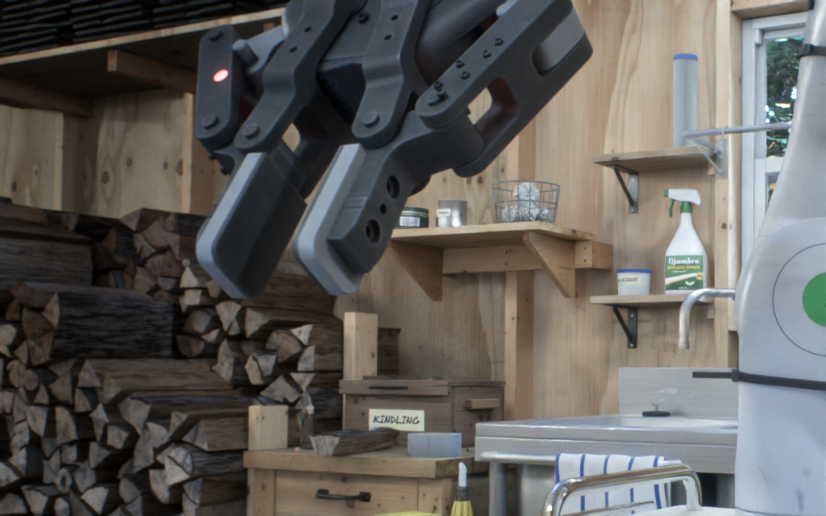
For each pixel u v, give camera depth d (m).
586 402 3.111
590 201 3.127
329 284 0.304
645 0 3.072
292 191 0.334
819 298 0.599
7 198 3.412
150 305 3.095
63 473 2.841
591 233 2.992
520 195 2.887
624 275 2.922
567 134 3.166
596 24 3.137
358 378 3.033
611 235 3.094
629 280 2.917
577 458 2.211
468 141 0.320
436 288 3.175
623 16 3.101
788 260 0.602
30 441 2.899
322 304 3.340
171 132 3.852
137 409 2.713
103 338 2.952
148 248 3.276
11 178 4.212
